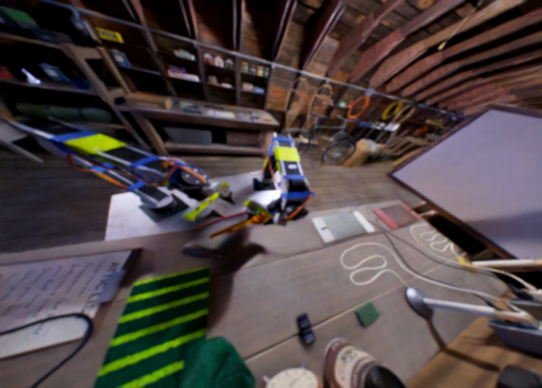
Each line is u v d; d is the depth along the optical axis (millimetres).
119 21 1096
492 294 525
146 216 560
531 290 397
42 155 1466
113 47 1304
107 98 1203
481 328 405
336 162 2609
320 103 2074
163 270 387
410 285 491
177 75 1498
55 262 354
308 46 1507
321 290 425
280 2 1180
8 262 340
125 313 311
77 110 1266
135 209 574
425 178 830
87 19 1099
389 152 3054
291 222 604
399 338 373
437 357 354
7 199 1064
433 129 3700
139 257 400
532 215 540
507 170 580
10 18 840
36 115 1208
